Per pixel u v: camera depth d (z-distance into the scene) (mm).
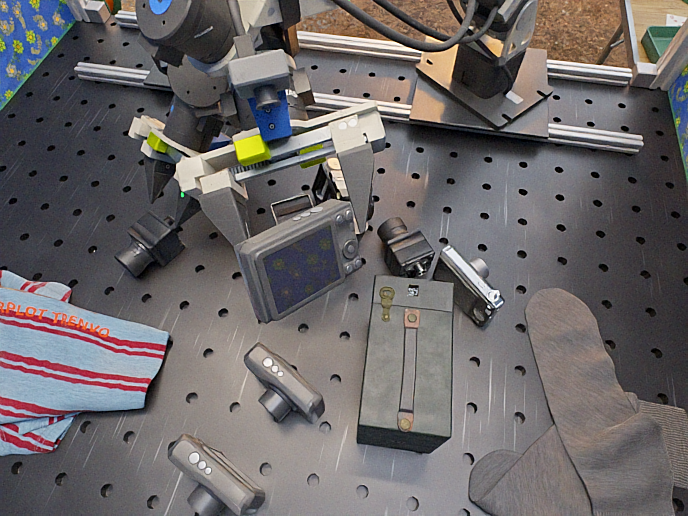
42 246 598
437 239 593
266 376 447
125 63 785
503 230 598
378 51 775
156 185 563
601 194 625
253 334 531
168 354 520
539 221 604
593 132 657
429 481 450
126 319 543
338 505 440
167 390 499
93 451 469
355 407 487
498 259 576
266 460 462
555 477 442
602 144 661
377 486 448
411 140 682
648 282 556
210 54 317
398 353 402
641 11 1178
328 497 444
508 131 653
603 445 443
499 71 634
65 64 787
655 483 432
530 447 462
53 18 800
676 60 683
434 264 574
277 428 477
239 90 283
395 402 380
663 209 611
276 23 330
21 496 449
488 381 498
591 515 430
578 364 503
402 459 460
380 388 387
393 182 642
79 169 664
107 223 615
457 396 491
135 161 670
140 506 443
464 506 438
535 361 509
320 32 2300
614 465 442
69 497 448
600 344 515
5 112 728
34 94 749
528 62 728
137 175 657
